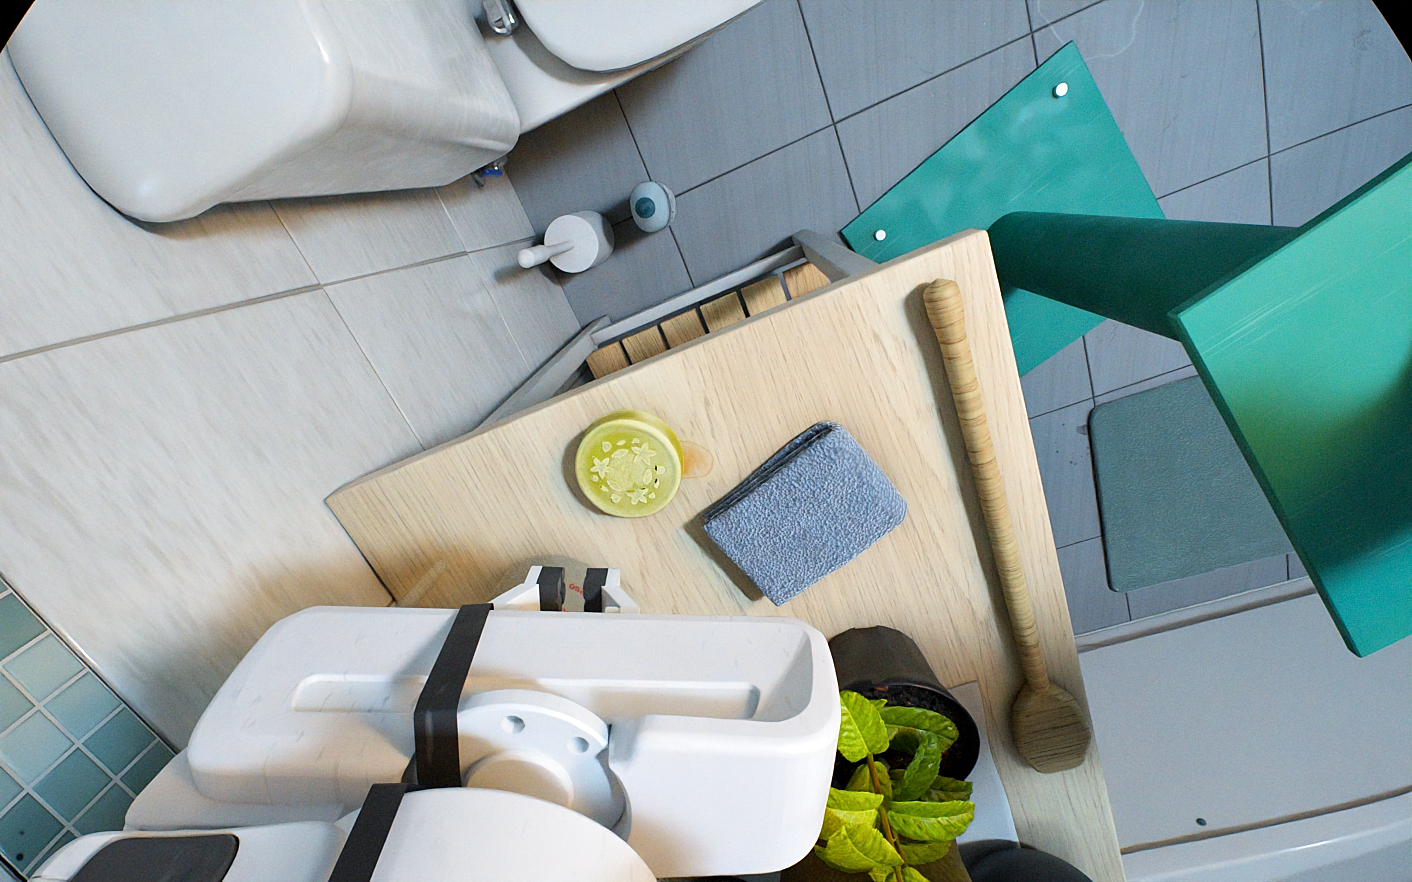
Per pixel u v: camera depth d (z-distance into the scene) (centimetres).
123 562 32.6
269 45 32.8
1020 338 116.3
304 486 45.5
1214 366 38.2
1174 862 97.4
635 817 17.0
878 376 39.7
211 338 42.2
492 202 99.5
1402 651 111.7
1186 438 122.6
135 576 32.9
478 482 44.6
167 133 34.8
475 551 47.2
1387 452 39.8
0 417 29.5
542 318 103.5
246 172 36.4
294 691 18.4
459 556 47.5
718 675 20.0
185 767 17.3
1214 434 122.1
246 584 38.7
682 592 47.7
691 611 48.4
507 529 46.2
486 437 43.1
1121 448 124.4
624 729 17.3
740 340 39.2
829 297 37.8
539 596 26.2
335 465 49.0
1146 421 121.7
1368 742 101.7
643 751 16.1
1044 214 96.0
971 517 43.5
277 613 40.0
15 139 33.9
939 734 41.8
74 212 36.1
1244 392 38.8
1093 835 56.4
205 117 34.4
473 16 67.1
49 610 29.0
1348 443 39.7
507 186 108.7
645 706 18.9
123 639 31.5
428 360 66.7
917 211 108.2
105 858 12.0
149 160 35.5
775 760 16.4
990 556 44.8
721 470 43.1
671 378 40.6
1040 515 43.2
